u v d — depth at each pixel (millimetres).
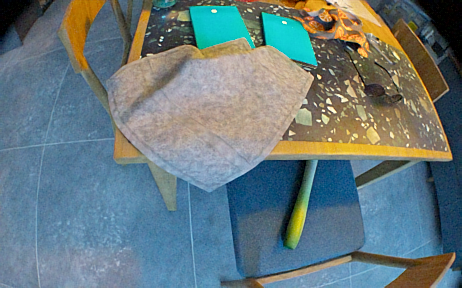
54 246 875
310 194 659
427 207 1322
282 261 595
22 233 847
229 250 1022
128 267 923
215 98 356
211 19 416
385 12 2491
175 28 403
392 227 1203
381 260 530
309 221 635
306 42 440
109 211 983
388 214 1225
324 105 397
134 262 936
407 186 1329
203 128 330
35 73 1129
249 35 412
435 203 1358
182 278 951
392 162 697
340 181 695
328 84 419
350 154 376
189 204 1057
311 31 458
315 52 447
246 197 632
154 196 1041
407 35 674
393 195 1276
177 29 402
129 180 1043
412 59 705
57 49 1215
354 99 422
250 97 367
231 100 359
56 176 978
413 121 456
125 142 316
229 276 985
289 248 588
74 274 858
